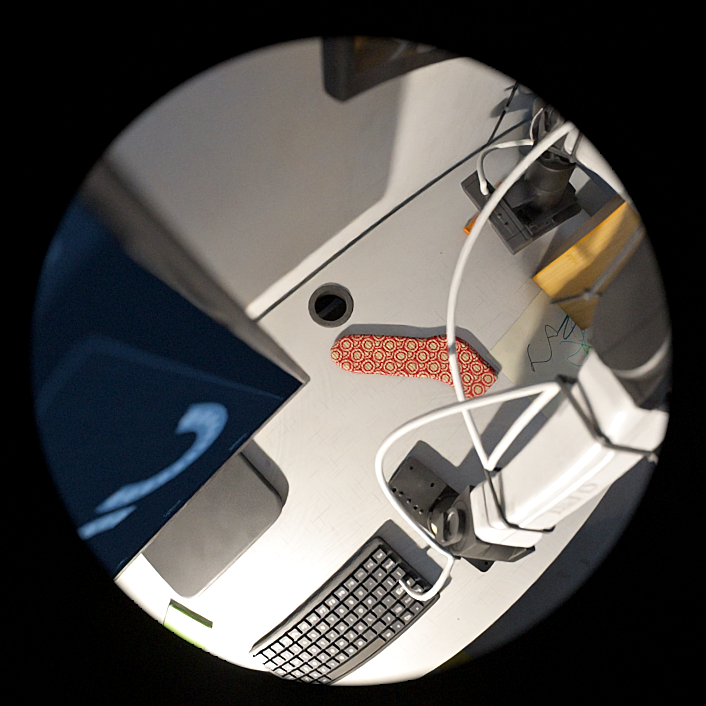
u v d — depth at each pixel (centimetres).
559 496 18.8
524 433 42.4
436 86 30.3
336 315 52.9
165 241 6.1
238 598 37.0
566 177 29.0
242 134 20.5
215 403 15.4
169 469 16.9
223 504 38.4
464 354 44.0
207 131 18.3
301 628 34.9
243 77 16.4
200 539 37.3
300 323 45.4
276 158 24.8
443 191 51.0
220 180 22.6
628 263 13.1
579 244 36.0
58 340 5.3
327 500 40.2
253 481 39.1
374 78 14.4
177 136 17.0
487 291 47.0
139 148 15.6
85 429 8.0
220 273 32.0
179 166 19.0
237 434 24.1
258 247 33.3
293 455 41.4
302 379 28.7
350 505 40.1
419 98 30.5
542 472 19.9
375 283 46.9
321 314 48.5
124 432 10.0
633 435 13.9
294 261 41.4
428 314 46.0
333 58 12.2
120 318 6.5
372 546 37.7
